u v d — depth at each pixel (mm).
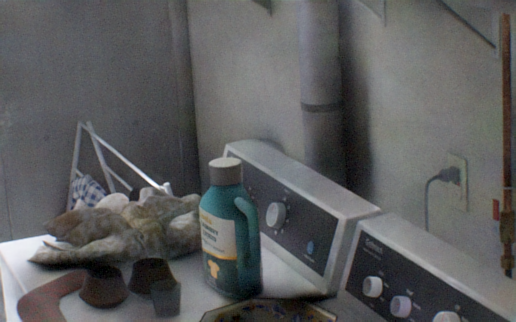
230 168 2428
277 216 2659
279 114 3396
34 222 3989
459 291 2051
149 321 2376
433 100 2566
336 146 2945
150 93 4035
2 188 3923
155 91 4040
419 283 2164
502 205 2346
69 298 2521
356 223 2439
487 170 2407
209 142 4017
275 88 3393
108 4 3913
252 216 2369
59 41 3882
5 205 3939
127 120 4027
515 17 2231
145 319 2387
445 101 2519
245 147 2987
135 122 4039
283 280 2537
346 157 3023
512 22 2243
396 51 2687
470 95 2423
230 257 2429
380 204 2884
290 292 2471
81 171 4009
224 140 3872
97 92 3967
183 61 4053
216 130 3930
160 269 2468
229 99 3766
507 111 2228
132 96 4015
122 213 2806
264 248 2733
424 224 2692
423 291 2148
